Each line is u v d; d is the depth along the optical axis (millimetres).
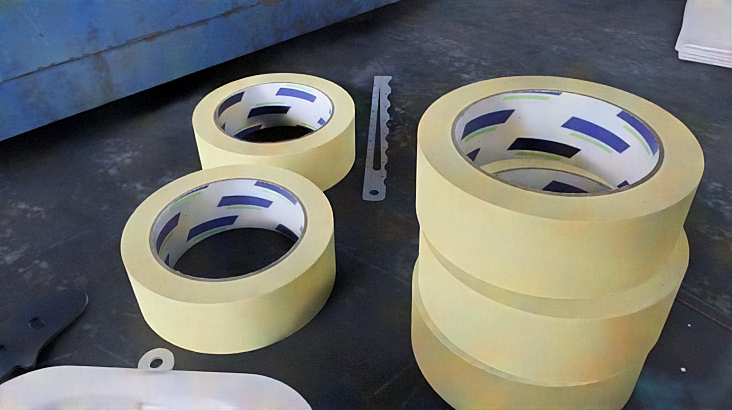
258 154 351
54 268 329
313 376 273
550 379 224
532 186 281
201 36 448
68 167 404
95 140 430
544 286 208
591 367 219
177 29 434
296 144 359
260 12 474
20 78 376
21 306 307
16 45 365
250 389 196
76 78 399
